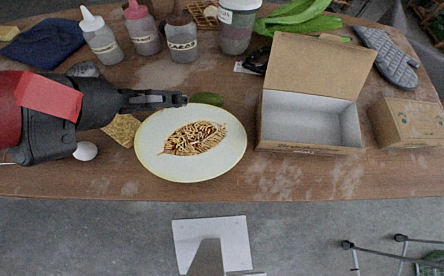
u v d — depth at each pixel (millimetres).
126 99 219
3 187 336
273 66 325
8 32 382
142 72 419
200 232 1208
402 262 1181
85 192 358
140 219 1198
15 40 391
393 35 551
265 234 1254
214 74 434
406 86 469
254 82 439
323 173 411
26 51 387
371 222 1336
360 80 340
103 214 1178
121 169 374
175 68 428
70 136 175
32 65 383
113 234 1161
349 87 353
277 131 418
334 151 384
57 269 1063
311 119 432
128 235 1170
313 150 385
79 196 355
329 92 364
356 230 1314
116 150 380
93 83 182
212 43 454
